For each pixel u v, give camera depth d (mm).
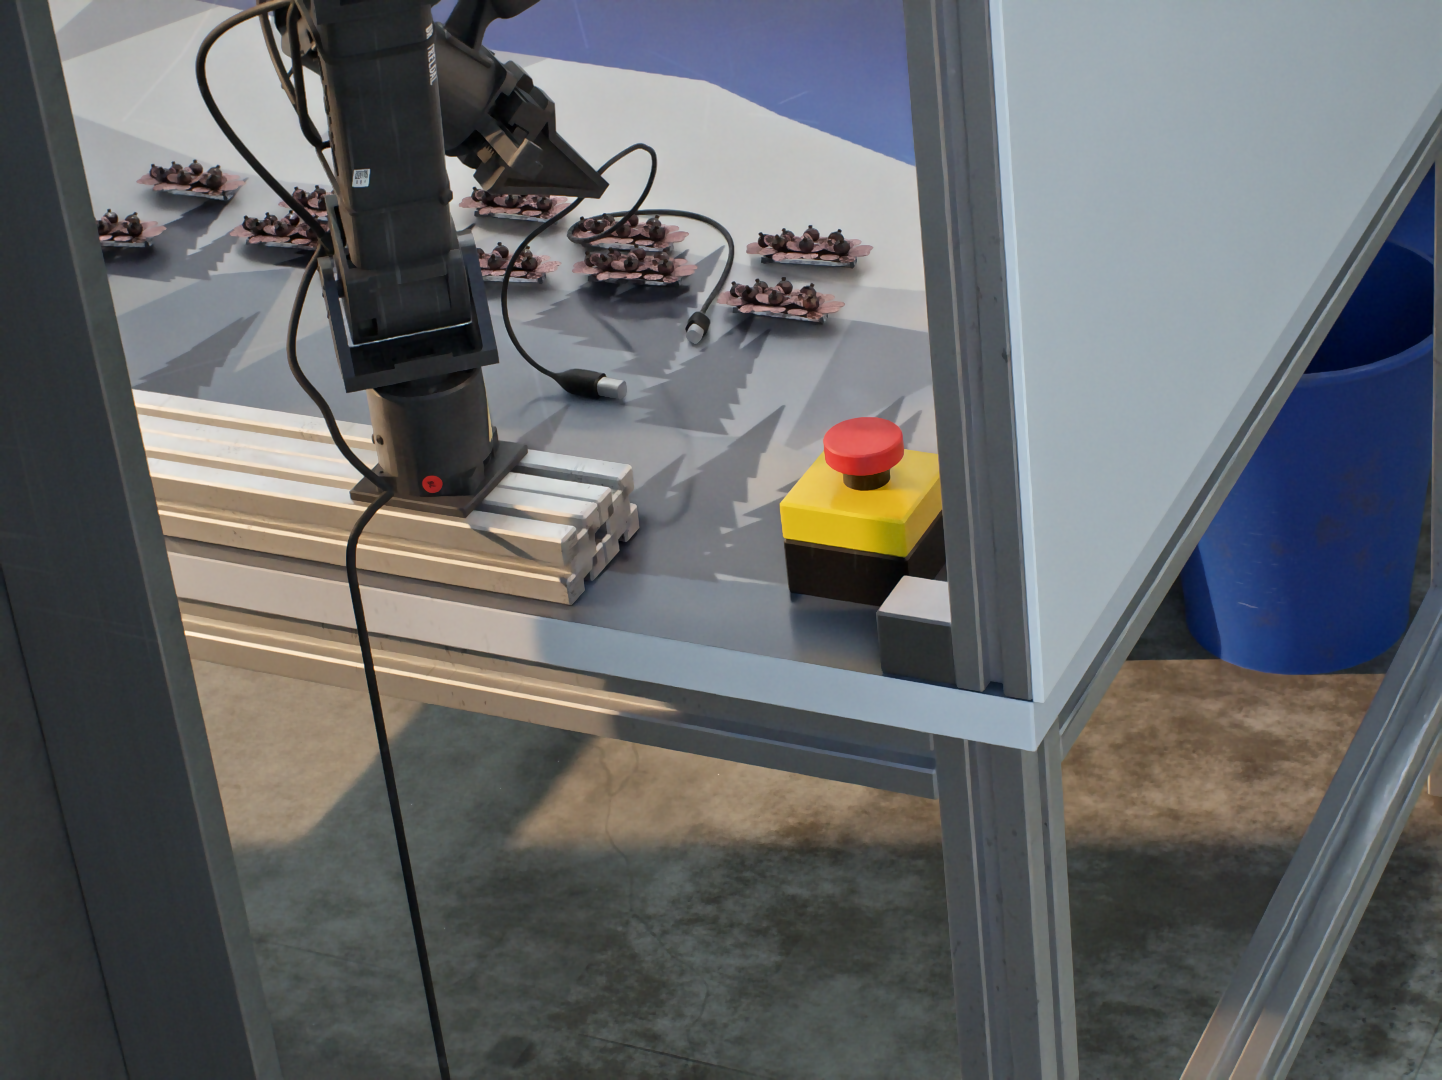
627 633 1702
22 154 847
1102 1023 2574
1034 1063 1748
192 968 986
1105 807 2809
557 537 1707
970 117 1458
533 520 1724
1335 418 2776
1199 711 2914
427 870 2829
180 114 2321
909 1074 2546
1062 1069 1784
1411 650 2564
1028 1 1452
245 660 1848
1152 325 1677
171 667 926
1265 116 1806
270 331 2025
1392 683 2529
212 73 2378
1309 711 2897
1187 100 1677
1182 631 3023
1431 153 2229
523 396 1923
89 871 984
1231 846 2747
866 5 2364
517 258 1917
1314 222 1927
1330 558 2868
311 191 2191
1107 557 1666
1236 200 1779
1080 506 1616
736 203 2112
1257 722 2891
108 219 2145
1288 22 1820
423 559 1752
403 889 2809
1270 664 2948
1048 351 1541
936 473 1697
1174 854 2745
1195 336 1747
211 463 1817
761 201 2111
